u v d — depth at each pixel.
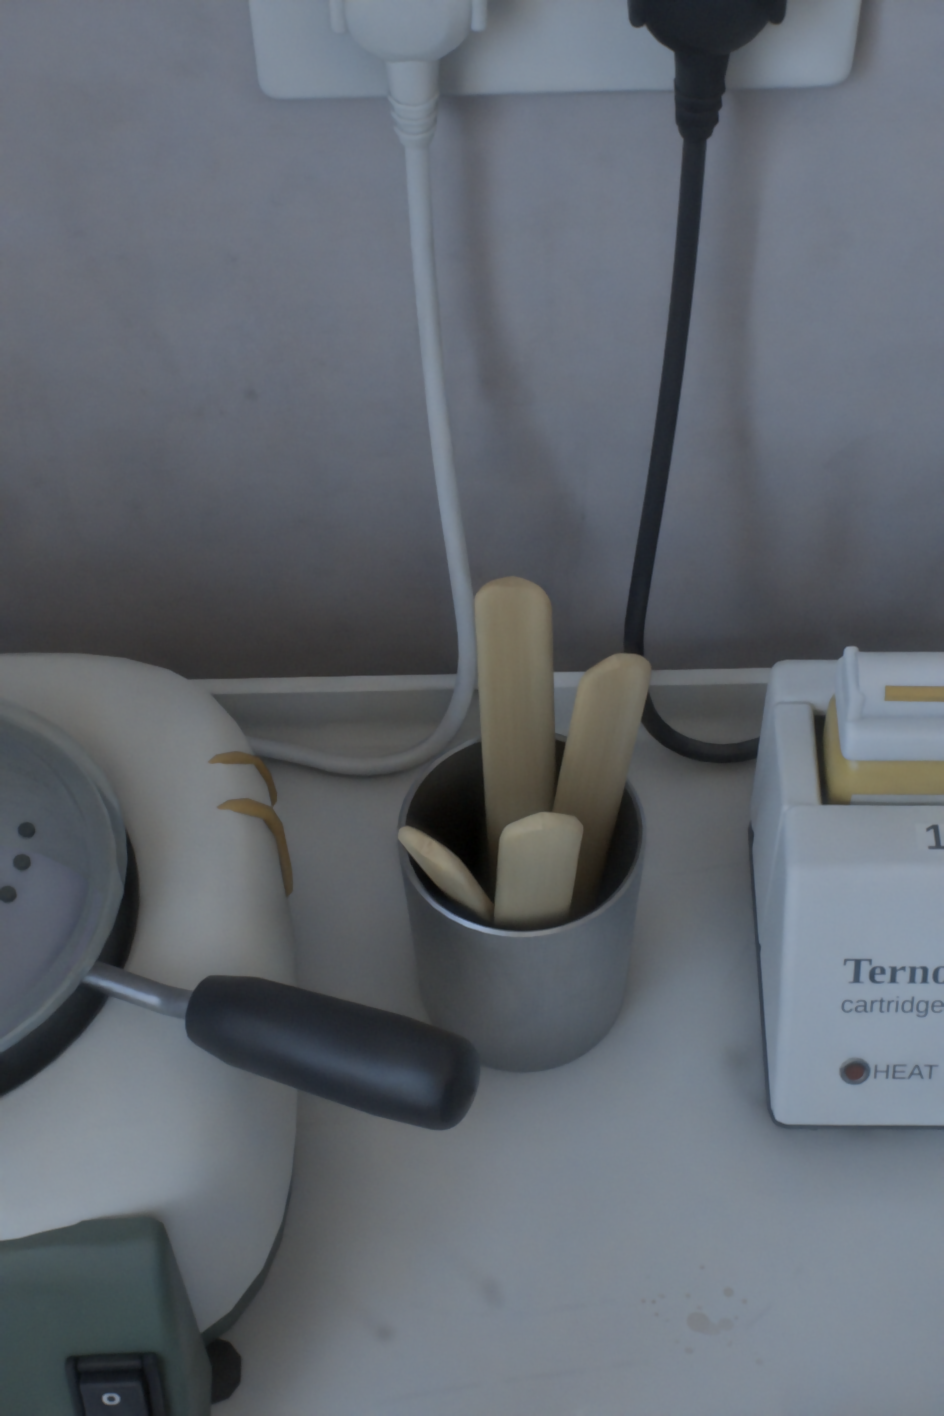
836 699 0.564
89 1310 0.490
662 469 0.627
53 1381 0.503
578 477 0.683
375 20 0.510
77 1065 0.505
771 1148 0.605
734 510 0.696
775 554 0.714
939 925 0.558
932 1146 0.605
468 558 0.714
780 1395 0.563
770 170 0.587
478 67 0.548
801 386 0.652
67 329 0.631
